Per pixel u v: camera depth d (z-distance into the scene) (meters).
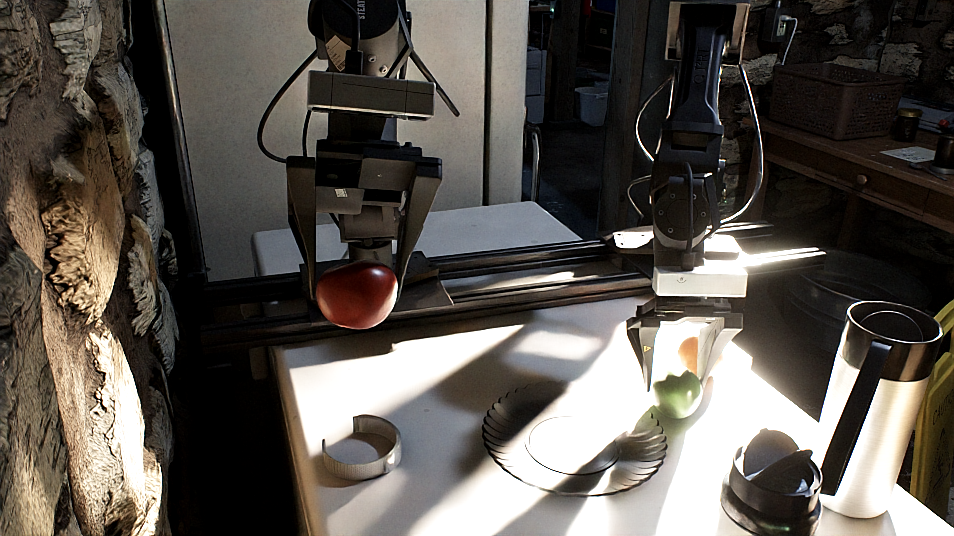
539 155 1.636
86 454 0.553
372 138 0.563
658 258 0.828
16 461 0.329
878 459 0.667
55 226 0.536
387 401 0.869
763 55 2.714
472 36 1.449
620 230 1.279
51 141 0.572
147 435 0.873
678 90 0.861
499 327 1.035
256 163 1.403
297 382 0.903
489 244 1.309
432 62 1.442
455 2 1.411
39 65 0.533
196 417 1.497
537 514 0.703
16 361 0.359
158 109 1.696
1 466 0.303
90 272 0.554
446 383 0.905
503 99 1.525
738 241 1.319
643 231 1.276
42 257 0.508
